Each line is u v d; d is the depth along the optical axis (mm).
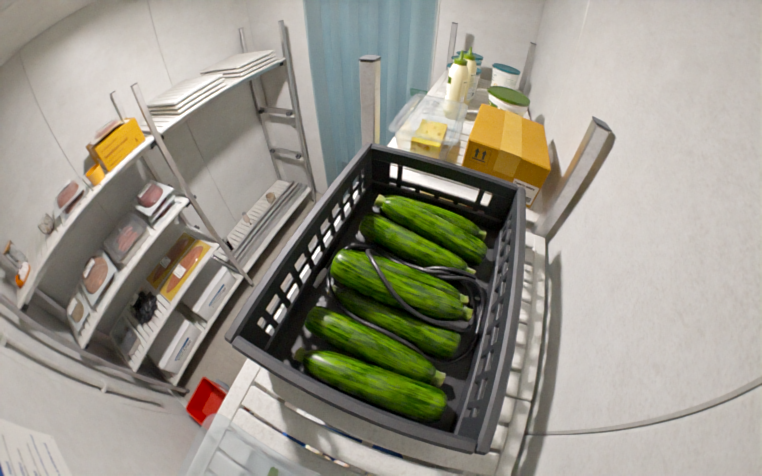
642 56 174
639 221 205
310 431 285
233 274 1854
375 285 332
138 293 1254
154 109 973
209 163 1668
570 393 236
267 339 319
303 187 2391
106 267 822
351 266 338
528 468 225
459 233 409
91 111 667
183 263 1389
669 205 152
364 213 506
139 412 754
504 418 289
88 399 471
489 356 281
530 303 402
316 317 333
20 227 395
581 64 407
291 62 1601
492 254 448
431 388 283
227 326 1787
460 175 424
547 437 232
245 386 316
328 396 214
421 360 307
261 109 1892
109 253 946
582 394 212
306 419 296
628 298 197
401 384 281
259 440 269
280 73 1707
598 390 188
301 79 1699
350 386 283
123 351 947
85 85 562
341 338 318
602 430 150
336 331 321
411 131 729
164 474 482
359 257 351
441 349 314
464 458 259
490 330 318
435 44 1195
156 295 1260
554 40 622
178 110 926
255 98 1810
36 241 471
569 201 406
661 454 62
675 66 111
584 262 324
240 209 2179
